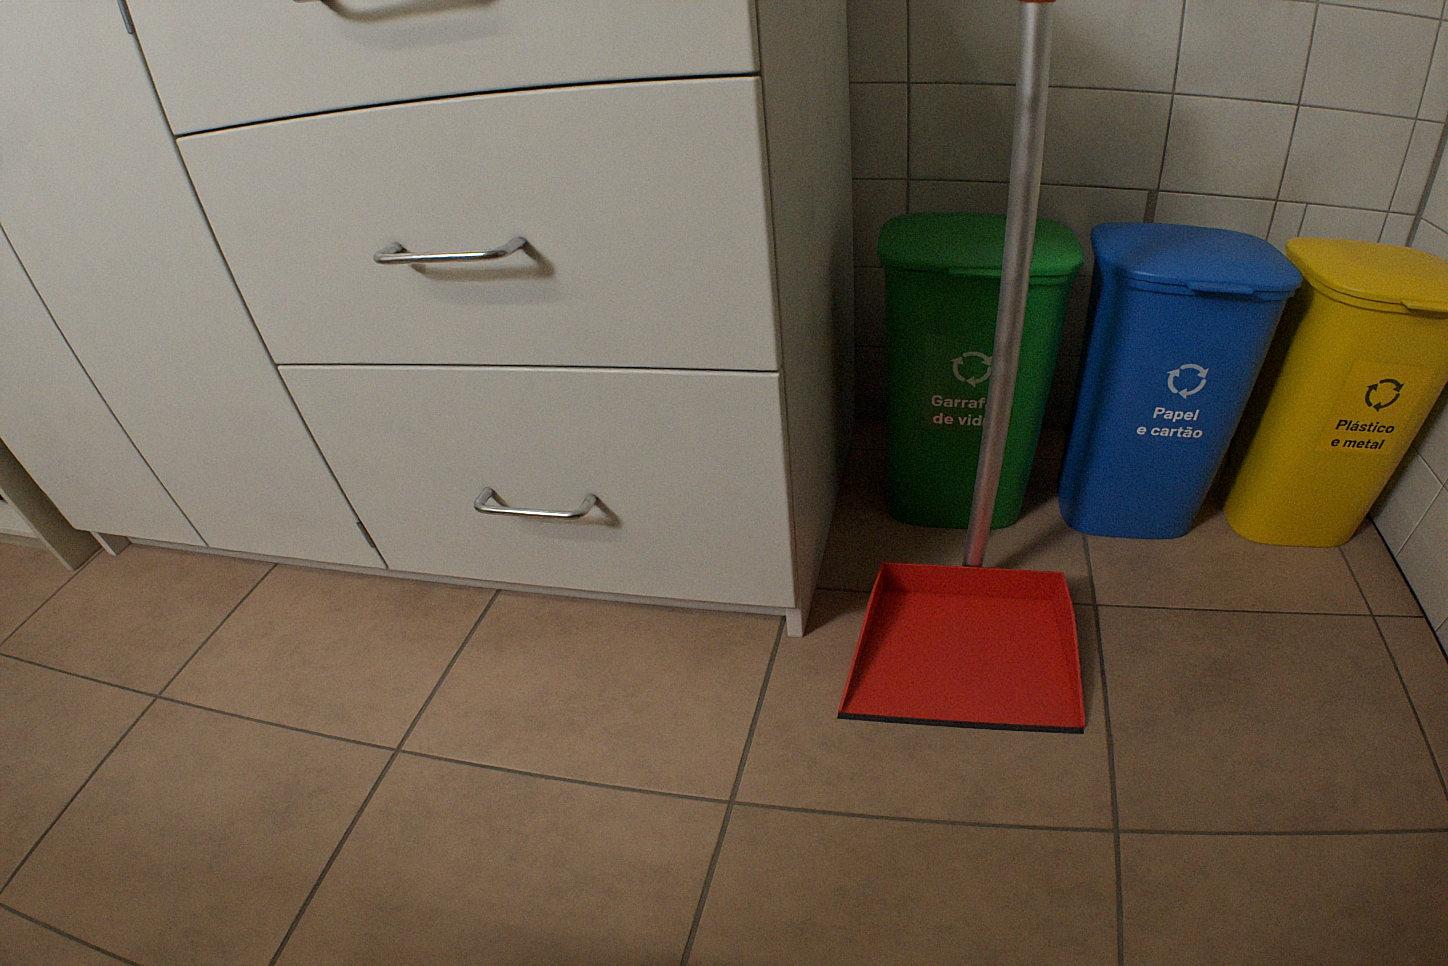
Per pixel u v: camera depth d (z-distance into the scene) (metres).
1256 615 0.868
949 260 0.763
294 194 0.560
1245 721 0.743
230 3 0.447
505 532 0.813
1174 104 0.854
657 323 0.602
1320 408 0.811
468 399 0.688
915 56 0.871
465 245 0.575
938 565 0.900
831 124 0.773
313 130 0.518
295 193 0.559
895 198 1.013
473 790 0.728
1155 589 0.919
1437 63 0.737
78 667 0.864
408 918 0.606
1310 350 0.787
